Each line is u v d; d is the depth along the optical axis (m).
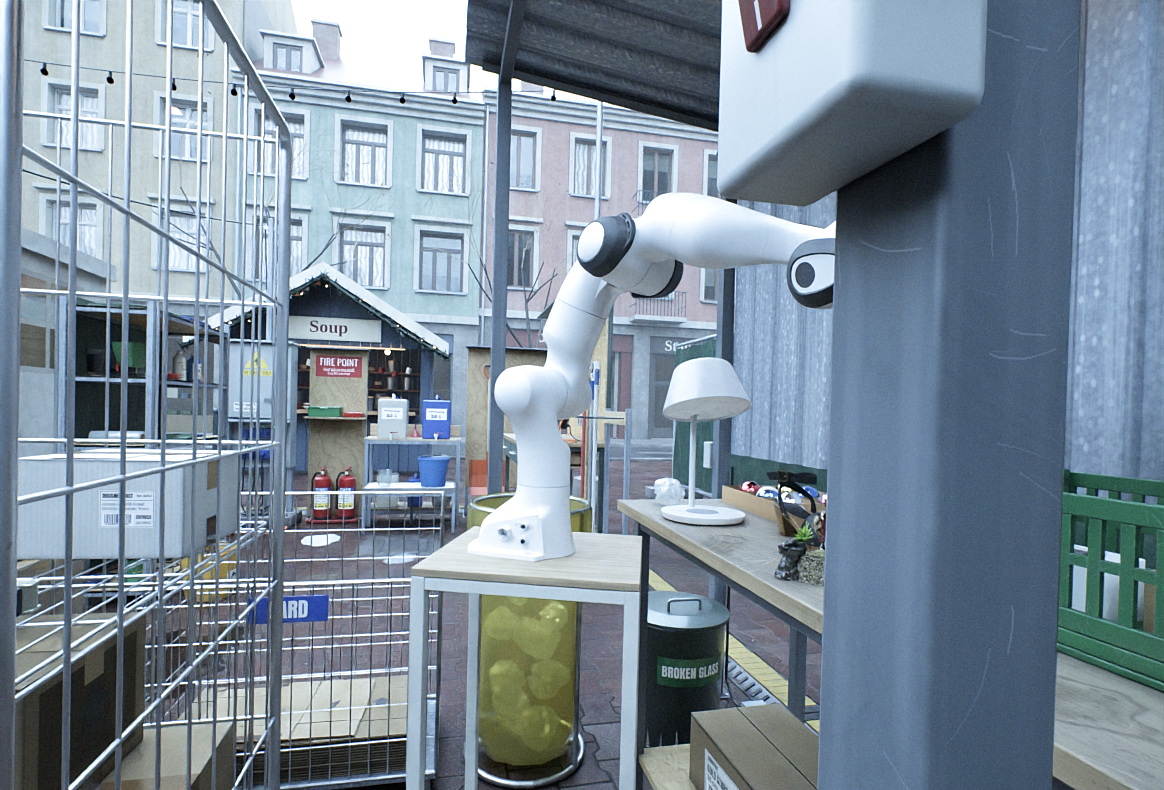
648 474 9.749
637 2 1.625
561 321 1.089
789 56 0.170
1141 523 0.527
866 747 0.190
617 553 1.168
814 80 0.157
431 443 5.130
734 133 0.202
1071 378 0.996
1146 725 0.454
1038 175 0.172
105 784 0.947
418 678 1.028
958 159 0.166
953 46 0.147
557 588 0.990
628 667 0.972
